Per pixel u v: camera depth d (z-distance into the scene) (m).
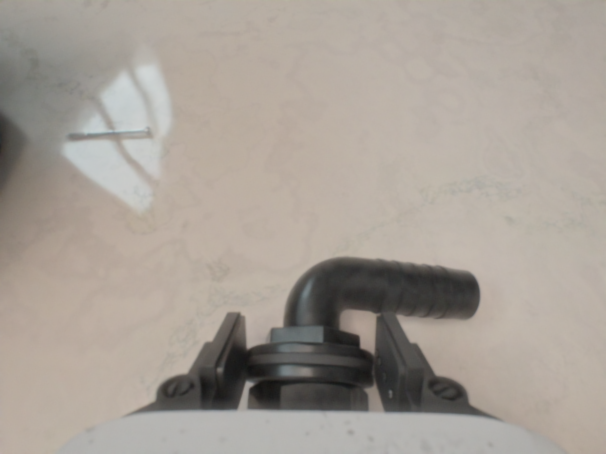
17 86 0.276
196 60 0.292
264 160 0.234
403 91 0.270
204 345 0.127
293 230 0.206
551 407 0.157
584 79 0.276
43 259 0.197
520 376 0.164
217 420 0.065
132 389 0.162
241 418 0.065
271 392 0.121
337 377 0.116
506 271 0.191
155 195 0.220
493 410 0.157
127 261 0.196
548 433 0.152
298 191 0.221
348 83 0.275
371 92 0.269
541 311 0.180
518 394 0.160
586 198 0.216
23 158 0.237
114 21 0.324
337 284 0.147
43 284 0.189
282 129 0.249
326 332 0.128
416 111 0.258
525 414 0.156
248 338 0.174
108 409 0.158
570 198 0.216
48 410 0.158
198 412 0.067
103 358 0.169
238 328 0.126
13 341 0.174
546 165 0.230
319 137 0.245
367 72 0.282
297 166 0.231
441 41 0.304
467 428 0.063
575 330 0.175
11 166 0.233
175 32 0.314
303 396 0.116
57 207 0.216
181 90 0.272
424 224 0.207
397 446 0.058
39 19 0.327
